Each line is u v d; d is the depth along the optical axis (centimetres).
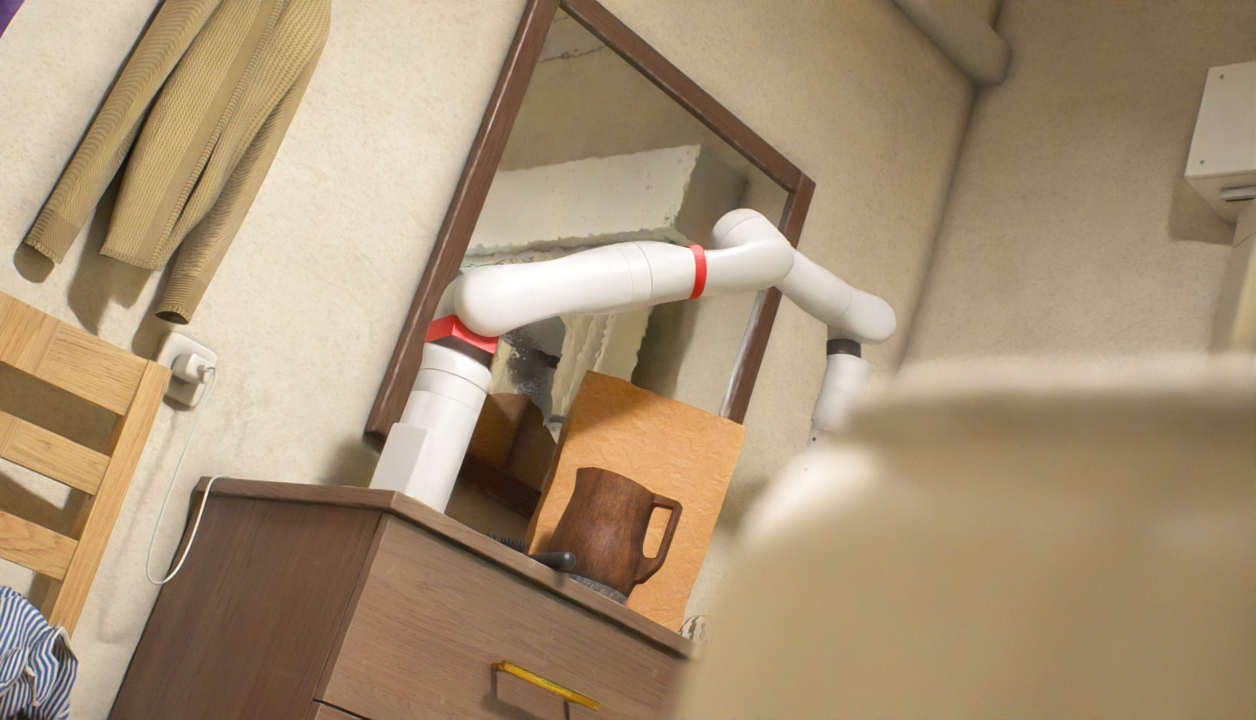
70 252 216.1
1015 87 348.0
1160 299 300.4
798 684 20.1
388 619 194.7
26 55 212.5
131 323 221.7
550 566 211.5
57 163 215.1
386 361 249.7
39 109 213.5
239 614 207.3
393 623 195.1
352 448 245.3
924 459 21.1
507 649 206.8
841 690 19.6
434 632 199.2
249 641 203.2
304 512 207.6
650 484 248.1
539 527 244.0
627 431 249.7
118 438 209.5
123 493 208.7
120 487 208.5
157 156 214.5
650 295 227.4
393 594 195.2
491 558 204.3
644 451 249.3
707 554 296.3
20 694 167.3
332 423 243.0
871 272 329.5
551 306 219.3
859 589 20.1
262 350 235.3
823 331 319.1
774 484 308.8
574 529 225.5
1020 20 355.7
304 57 227.1
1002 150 342.6
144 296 223.1
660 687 224.8
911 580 19.8
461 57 260.3
